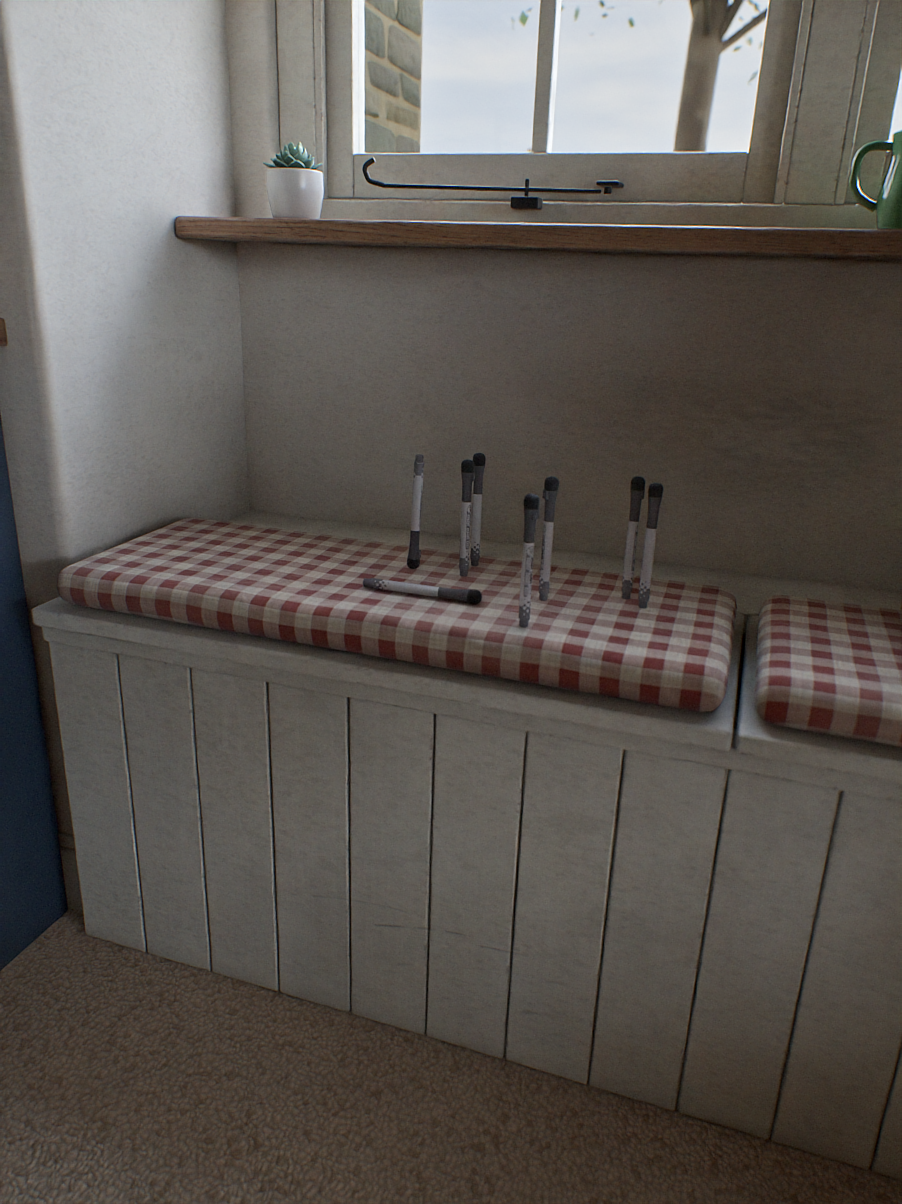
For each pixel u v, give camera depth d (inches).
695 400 45.47
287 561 40.91
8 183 36.26
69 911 48.06
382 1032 41.18
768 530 46.33
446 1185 34.51
